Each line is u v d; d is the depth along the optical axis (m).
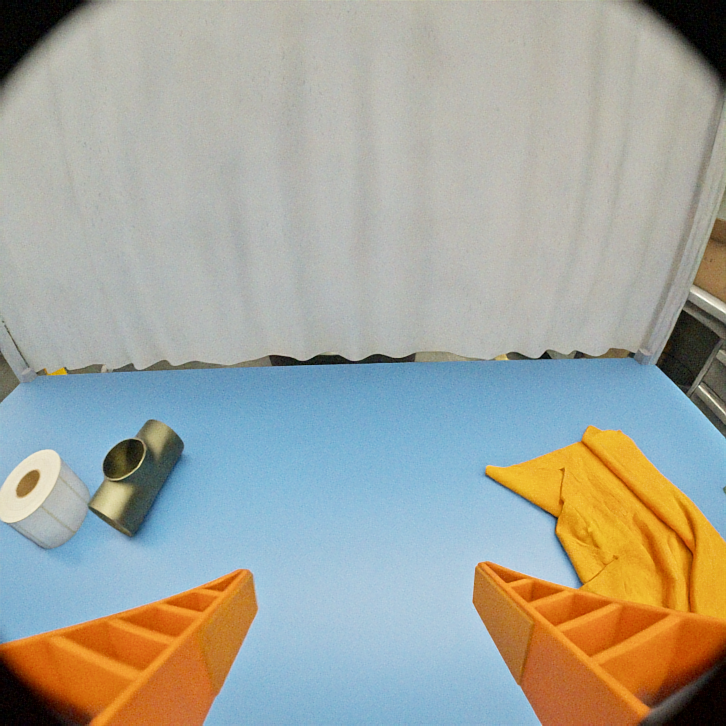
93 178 0.284
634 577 0.177
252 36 0.209
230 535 0.254
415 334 0.490
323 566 0.235
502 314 0.445
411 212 0.361
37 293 0.376
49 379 0.463
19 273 0.350
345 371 0.472
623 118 0.246
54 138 0.232
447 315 0.474
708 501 0.219
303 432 0.370
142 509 0.239
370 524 0.270
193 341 0.477
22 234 0.304
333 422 0.384
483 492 0.293
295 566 0.234
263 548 0.246
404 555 0.243
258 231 0.381
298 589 0.216
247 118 0.281
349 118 0.283
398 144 0.306
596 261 0.393
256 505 0.284
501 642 0.054
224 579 0.071
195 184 0.315
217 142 0.292
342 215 0.362
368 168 0.331
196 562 0.226
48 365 0.472
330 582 0.223
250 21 0.195
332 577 0.227
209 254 0.378
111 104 0.224
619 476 0.271
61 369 1.056
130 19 0.160
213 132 0.282
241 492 0.296
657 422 0.346
